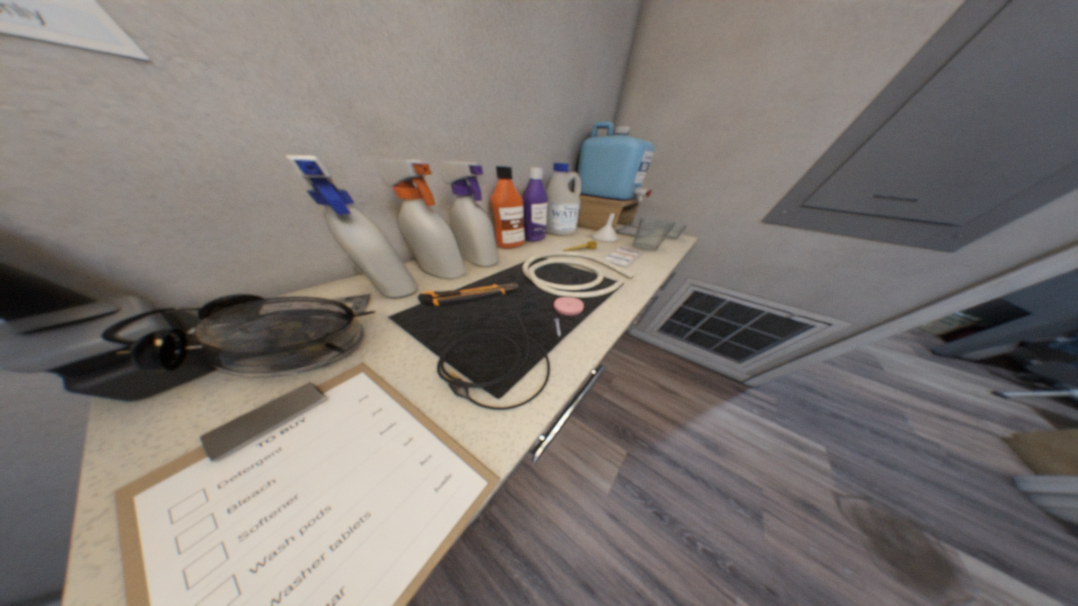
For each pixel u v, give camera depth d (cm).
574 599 55.7
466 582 56.7
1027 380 133.0
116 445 17.0
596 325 33.5
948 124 44.6
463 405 21.6
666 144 71.8
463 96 38.3
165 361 18.6
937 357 145.3
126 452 16.7
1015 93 39.6
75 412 26.4
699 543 65.5
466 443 18.8
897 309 66.6
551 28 42.9
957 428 103.0
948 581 62.5
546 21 41.6
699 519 70.0
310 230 33.1
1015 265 51.0
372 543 13.6
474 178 34.6
